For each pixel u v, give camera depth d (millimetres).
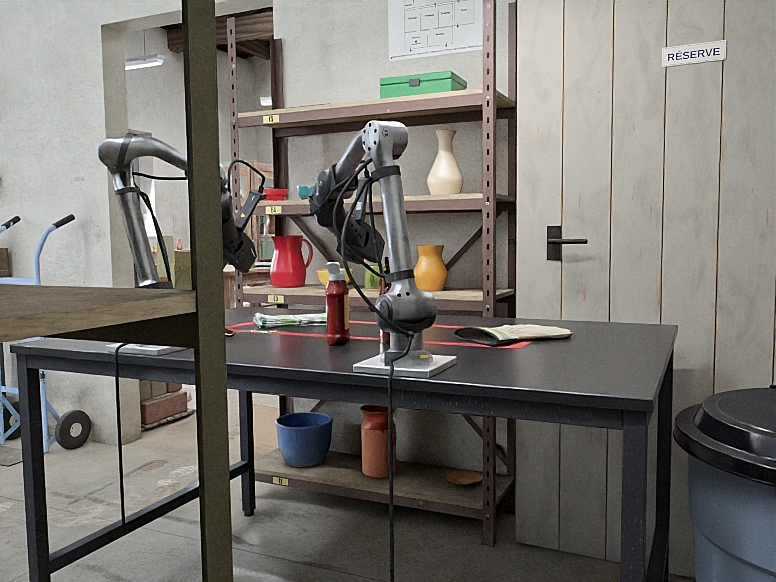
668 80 2015
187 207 8723
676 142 2018
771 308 1938
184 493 2277
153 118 8152
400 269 1349
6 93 3650
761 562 1128
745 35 1915
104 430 3547
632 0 2043
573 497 2246
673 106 2014
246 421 2580
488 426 2317
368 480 2598
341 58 2807
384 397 1310
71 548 1883
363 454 2654
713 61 1956
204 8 594
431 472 2677
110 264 3436
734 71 1934
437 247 2482
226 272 5256
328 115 2479
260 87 9921
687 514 2086
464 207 2292
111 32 3397
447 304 2346
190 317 621
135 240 1605
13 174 3678
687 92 1994
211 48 603
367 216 2815
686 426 1306
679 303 2049
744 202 1948
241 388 1452
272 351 1590
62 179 3528
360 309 2864
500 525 2510
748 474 1107
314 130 2847
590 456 2209
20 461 3280
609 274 2138
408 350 1310
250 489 2606
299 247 2762
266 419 3391
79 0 3380
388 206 1361
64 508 2716
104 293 609
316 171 2899
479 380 1251
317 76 2860
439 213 2683
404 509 2666
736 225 1962
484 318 2156
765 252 1934
